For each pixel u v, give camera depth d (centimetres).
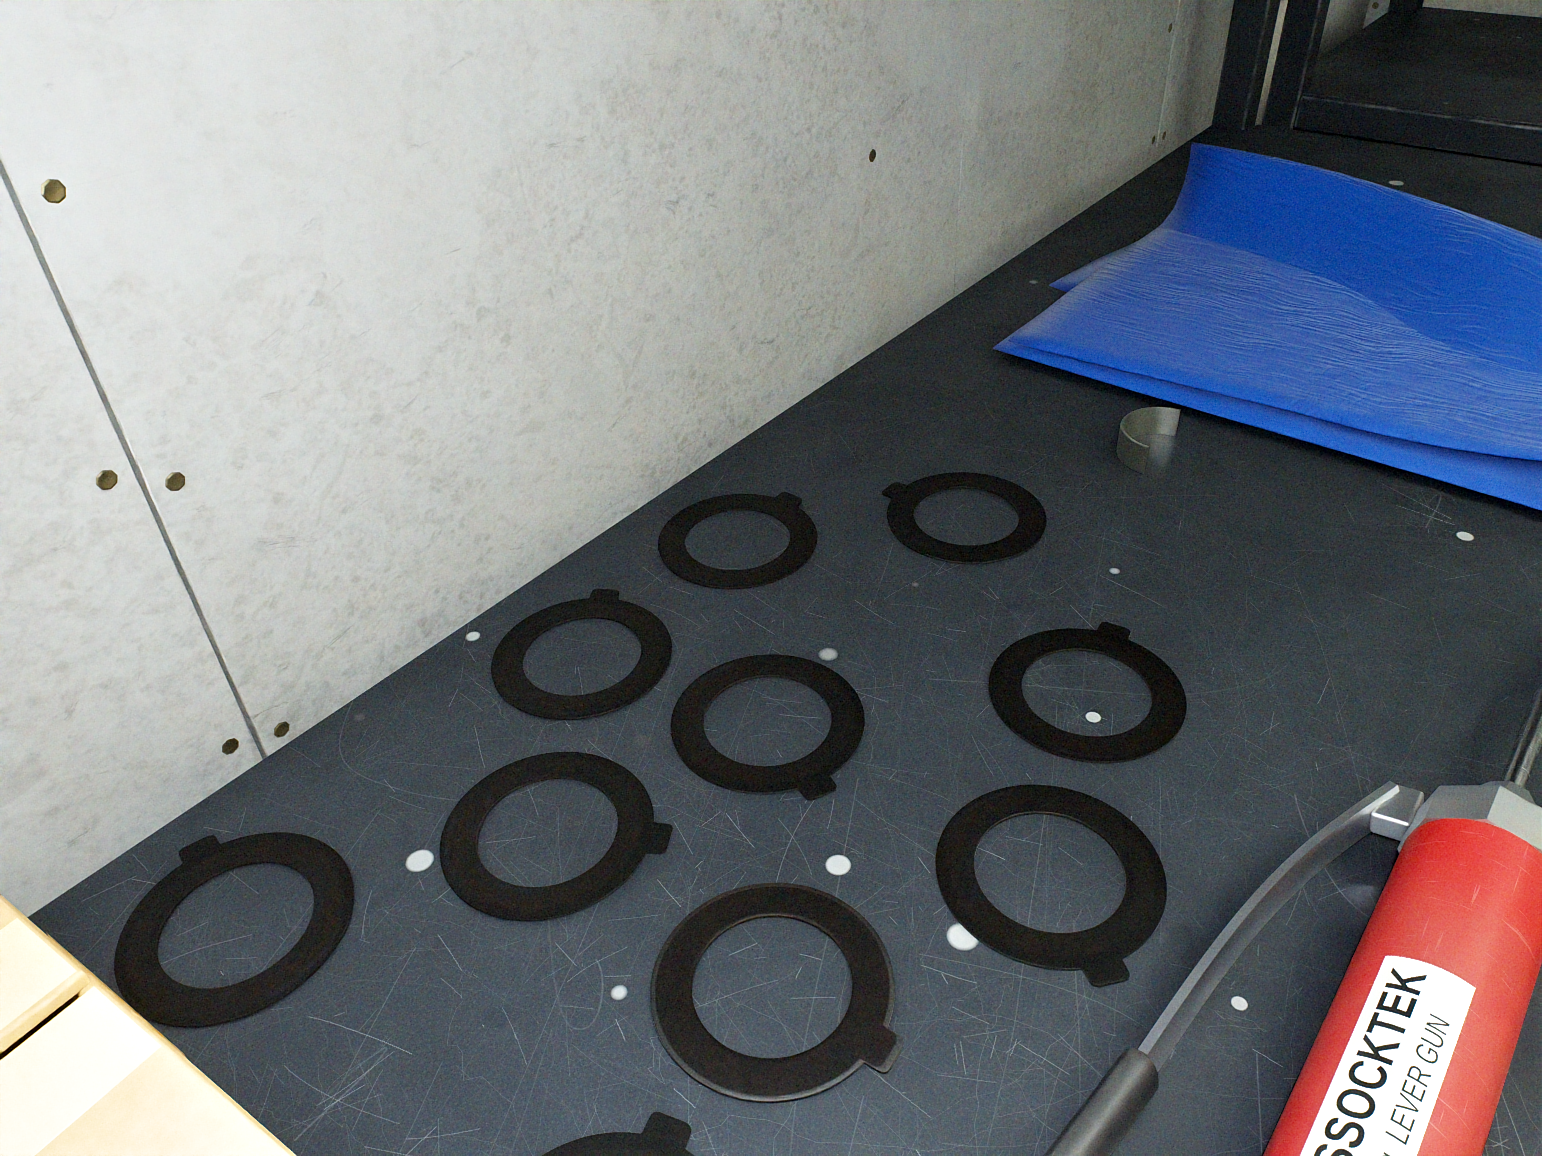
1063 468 78.3
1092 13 112.3
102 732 57.3
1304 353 87.1
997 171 108.6
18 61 44.6
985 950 48.9
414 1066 45.9
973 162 104.5
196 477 56.4
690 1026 46.5
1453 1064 38.3
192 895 53.0
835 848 53.5
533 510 75.8
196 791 62.9
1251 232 103.4
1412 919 43.0
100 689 56.4
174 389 54.0
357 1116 44.3
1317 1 137.8
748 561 71.5
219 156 51.9
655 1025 46.6
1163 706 59.7
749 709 61.1
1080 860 52.4
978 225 109.5
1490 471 74.3
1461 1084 38.0
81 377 50.6
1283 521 72.3
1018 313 97.6
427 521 69.0
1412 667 61.4
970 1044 45.6
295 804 57.2
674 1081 44.9
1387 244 95.4
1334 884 50.8
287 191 54.9
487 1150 43.1
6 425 48.9
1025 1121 43.0
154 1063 20.3
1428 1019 39.3
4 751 53.8
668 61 71.1
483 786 57.4
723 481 78.9
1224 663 62.3
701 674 63.5
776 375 92.1
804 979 48.2
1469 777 55.2
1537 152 131.6
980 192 107.5
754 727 60.0
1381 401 80.7
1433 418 78.5
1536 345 84.2
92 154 47.8
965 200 105.8
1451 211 93.1
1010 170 110.6
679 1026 46.5
